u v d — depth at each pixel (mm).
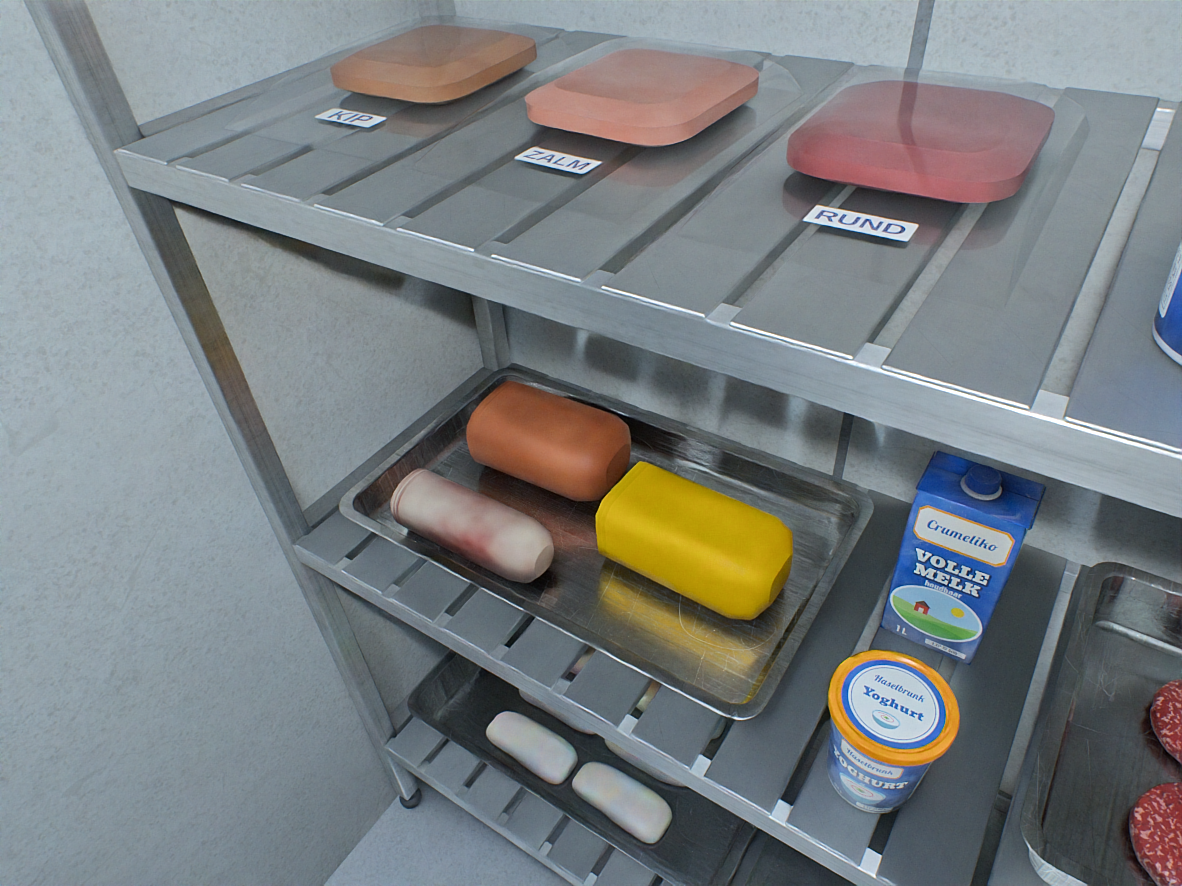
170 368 791
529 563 838
